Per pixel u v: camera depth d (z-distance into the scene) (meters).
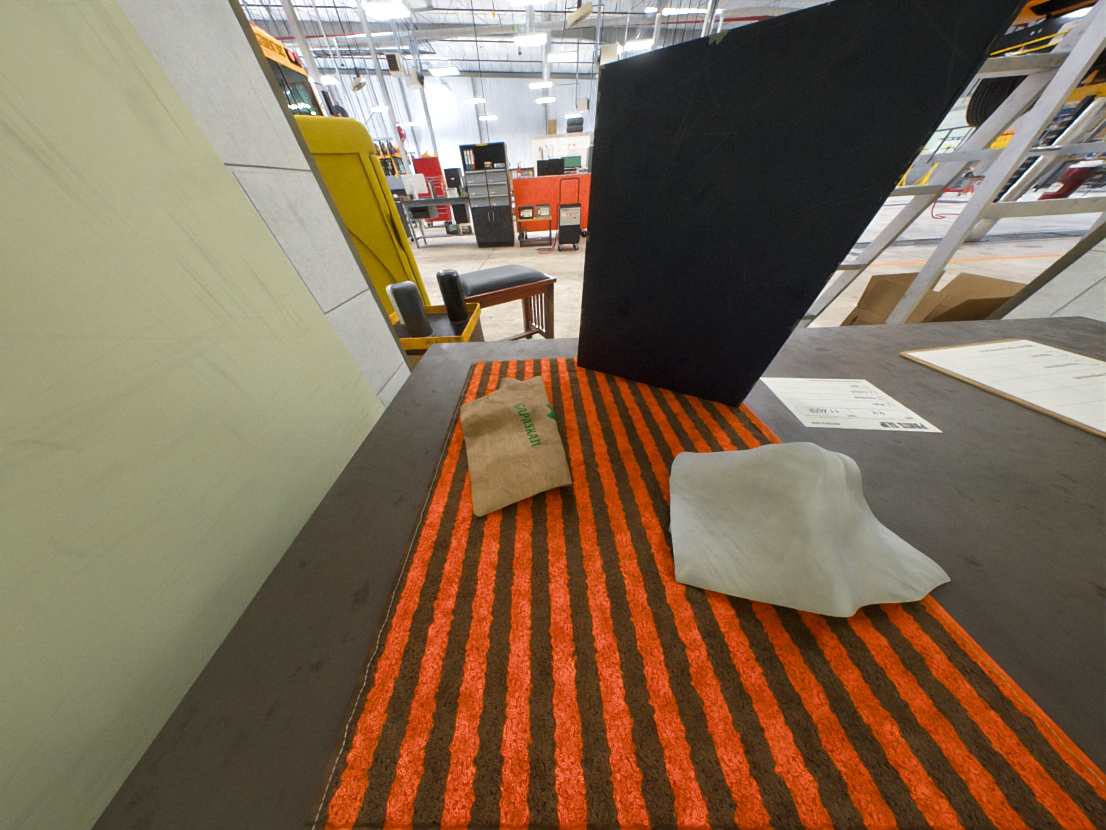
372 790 0.124
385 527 0.227
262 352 0.369
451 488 0.249
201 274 0.305
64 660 0.213
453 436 0.302
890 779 0.119
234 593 0.328
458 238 7.314
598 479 0.248
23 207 0.202
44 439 0.207
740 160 0.194
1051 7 2.822
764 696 0.140
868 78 0.151
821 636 0.156
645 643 0.158
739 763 0.124
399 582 0.190
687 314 0.277
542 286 1.573
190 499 0.291
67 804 0.213
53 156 0.215
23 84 0.203
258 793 0.127
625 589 0.180
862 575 0.157
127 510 0.247
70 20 0.224
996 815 0.111
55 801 0.208
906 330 0.446
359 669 0.159
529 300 1.918
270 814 0.123
